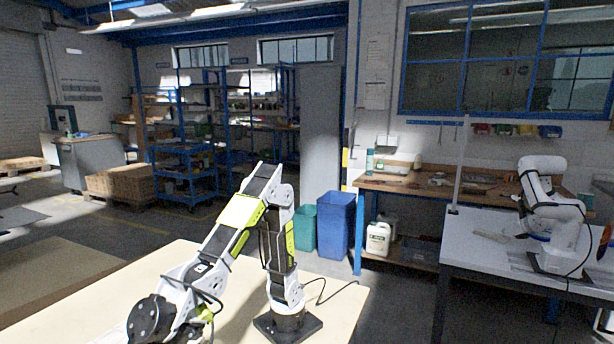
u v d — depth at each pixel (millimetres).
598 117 2210
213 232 574
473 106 1681
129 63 8414
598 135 2207
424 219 2886
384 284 2491
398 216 2988
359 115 2918
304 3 4568
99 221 3717
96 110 7887
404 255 2465
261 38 6534
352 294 970
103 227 3546
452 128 2603
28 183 5331
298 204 4370
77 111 7489
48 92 6843
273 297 804
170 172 3986
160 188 4239
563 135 2294
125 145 8442
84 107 7620
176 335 483
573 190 2345
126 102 8591
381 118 2837
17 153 6481
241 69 6929
